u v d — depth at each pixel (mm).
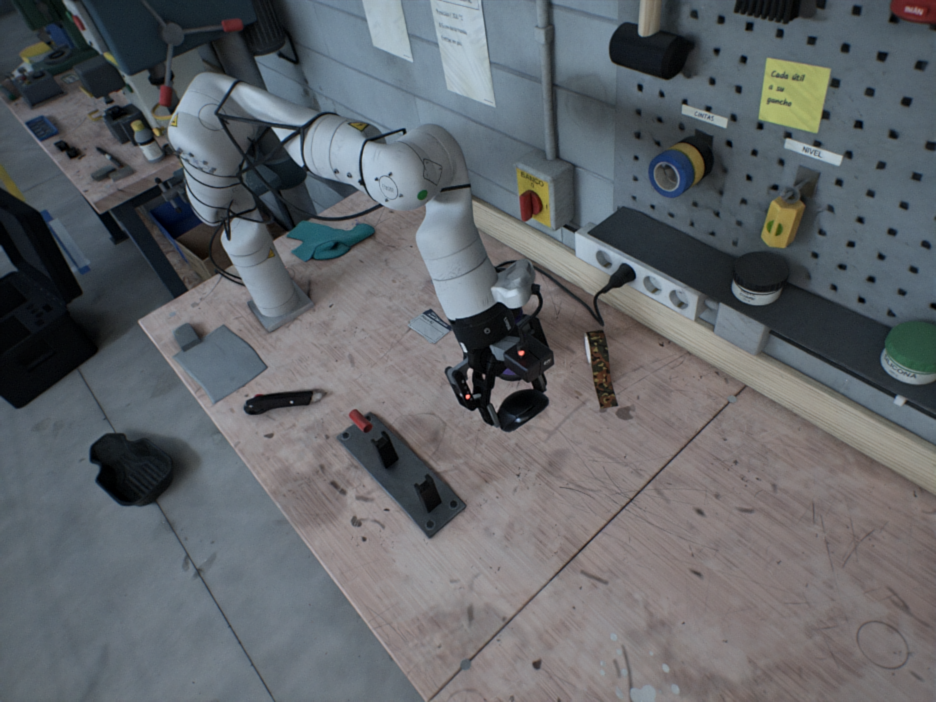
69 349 2674
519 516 1003
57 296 2633
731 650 834
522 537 979
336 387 1239
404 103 1463
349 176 678
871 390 930
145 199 2082
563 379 1170
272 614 1890
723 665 824
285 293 1353
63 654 1903
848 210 776
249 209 1195
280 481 1113
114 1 1362
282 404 1208
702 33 785
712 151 876
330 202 2258
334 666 1766
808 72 705
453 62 1228
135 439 2423
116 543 2131
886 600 846
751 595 875
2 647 1946
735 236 933
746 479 988
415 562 978
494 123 1246
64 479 2345
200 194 993
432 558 978
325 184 2188
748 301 874
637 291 1182
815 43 707
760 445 1023
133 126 1977
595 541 958
